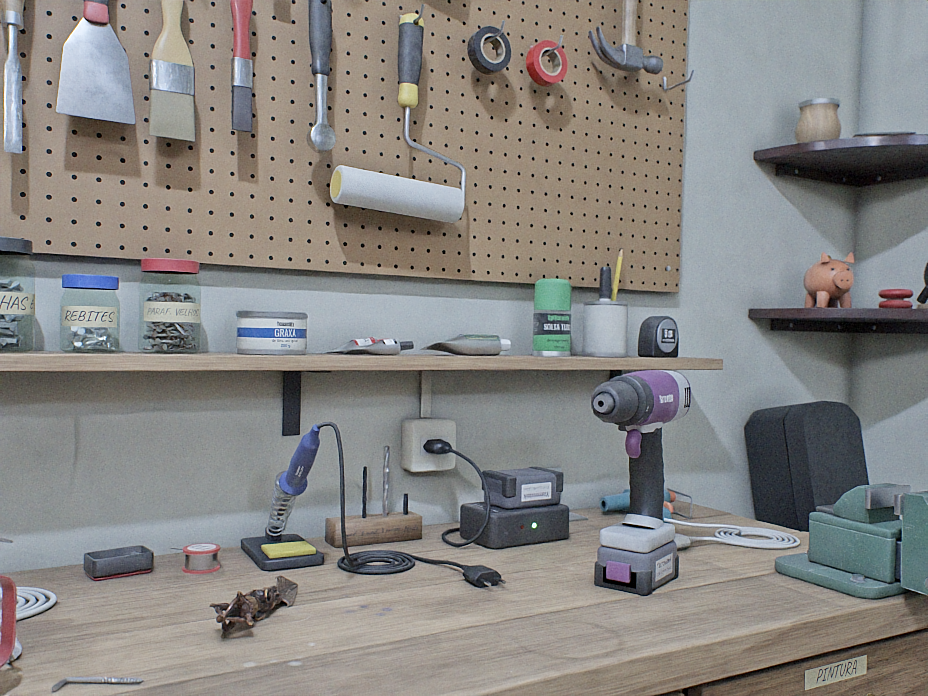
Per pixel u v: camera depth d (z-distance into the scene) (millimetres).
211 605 789
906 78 1667
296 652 754
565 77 1346
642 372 987
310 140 1083
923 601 980
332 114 1150
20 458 991
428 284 1255
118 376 1042
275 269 1137
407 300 1238
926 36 1636
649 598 933
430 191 1151
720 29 1545
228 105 1079
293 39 1120
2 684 682
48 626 813
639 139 1427
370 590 938
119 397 1043
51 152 980
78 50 954
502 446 1329
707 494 1560
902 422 1664
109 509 1041
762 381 1627
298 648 763
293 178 1124
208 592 922
